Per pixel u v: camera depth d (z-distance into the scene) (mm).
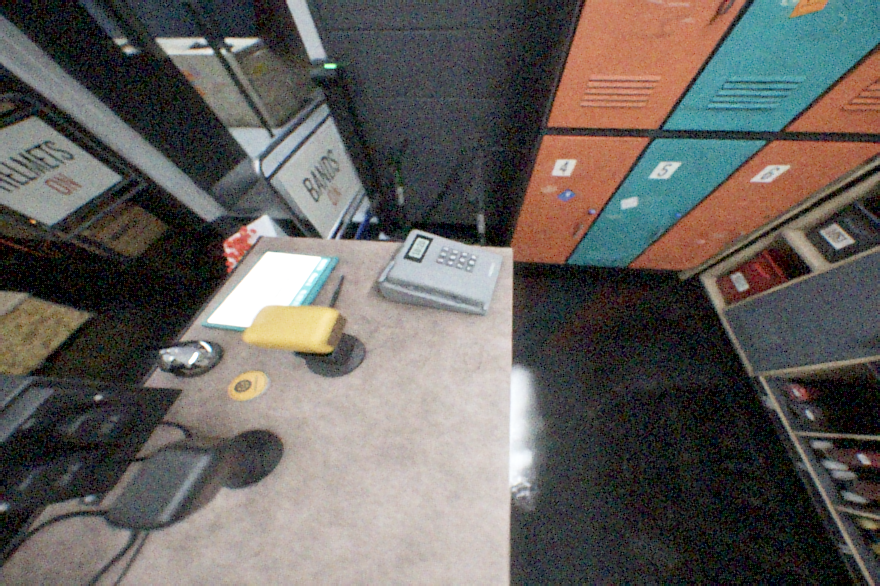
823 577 898
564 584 899
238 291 518
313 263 557
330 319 292
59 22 1204
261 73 2649
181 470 238
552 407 1226
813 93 719
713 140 858
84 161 1386
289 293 513
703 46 652
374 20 917
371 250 596
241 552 312
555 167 994
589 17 622
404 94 1125
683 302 1545
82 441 277
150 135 1573
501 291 524
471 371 432
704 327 1449
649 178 1004
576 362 1348
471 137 1274
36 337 1358
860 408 1129
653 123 824
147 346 1444
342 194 1299
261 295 511
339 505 335
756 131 834
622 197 1097
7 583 300
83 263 1817
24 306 1310
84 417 277
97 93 1352
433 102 1144
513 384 1290
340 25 937
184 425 393
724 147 873
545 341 1418
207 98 2724
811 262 1056
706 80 713
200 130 1839
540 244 1435
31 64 1173
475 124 1215
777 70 682
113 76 1393
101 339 1475
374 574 299
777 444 1124
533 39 927
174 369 406
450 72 1038
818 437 1070
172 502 227
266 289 520
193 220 1956
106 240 1671
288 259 565
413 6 877
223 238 1938
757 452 1109
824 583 890
